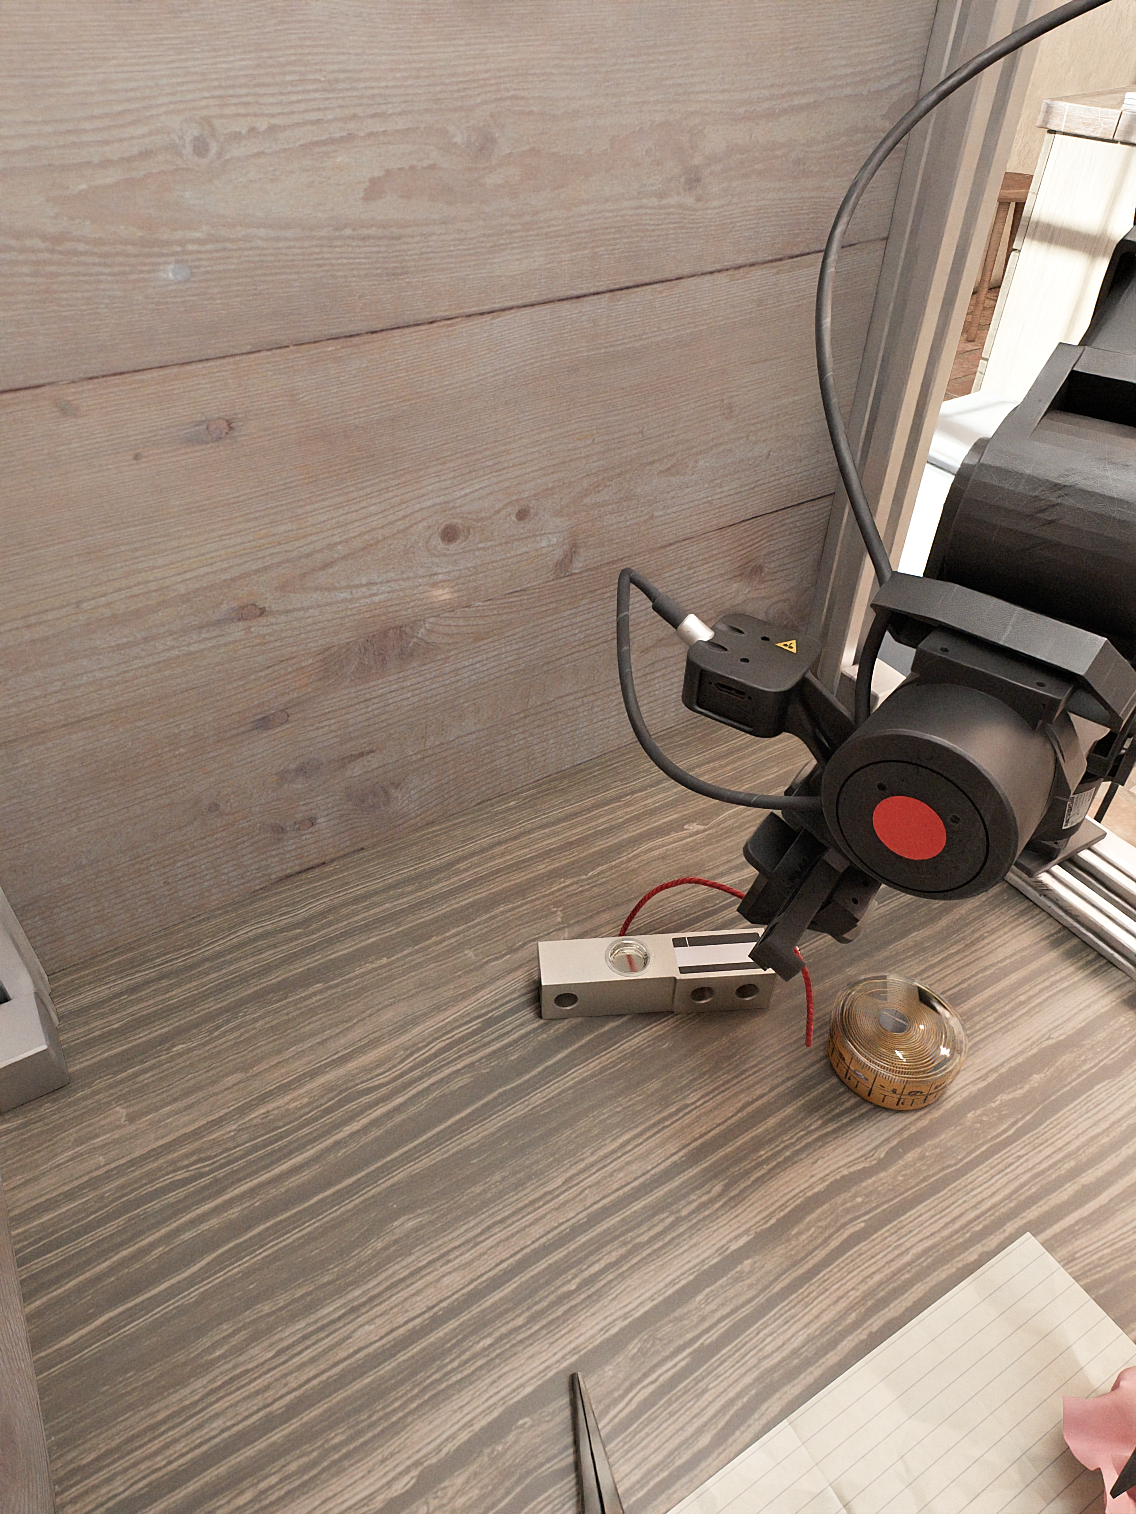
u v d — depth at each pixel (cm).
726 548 68.3
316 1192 49.1
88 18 36.2
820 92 52.8
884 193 58.6
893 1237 47.8
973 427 180.8
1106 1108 53.0
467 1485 40.4
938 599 33.2
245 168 41.1
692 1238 47.6
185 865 59.4
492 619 61.0
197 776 56.3
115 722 51.8
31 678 48.3
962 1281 46.3
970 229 58.5
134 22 36.9
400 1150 50.7
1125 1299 45.9
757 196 54.2
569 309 52.1
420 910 62.7
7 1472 35.8
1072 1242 47.8
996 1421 42.2
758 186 53.9
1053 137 178.4
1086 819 65.6
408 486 52.9
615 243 51.4
